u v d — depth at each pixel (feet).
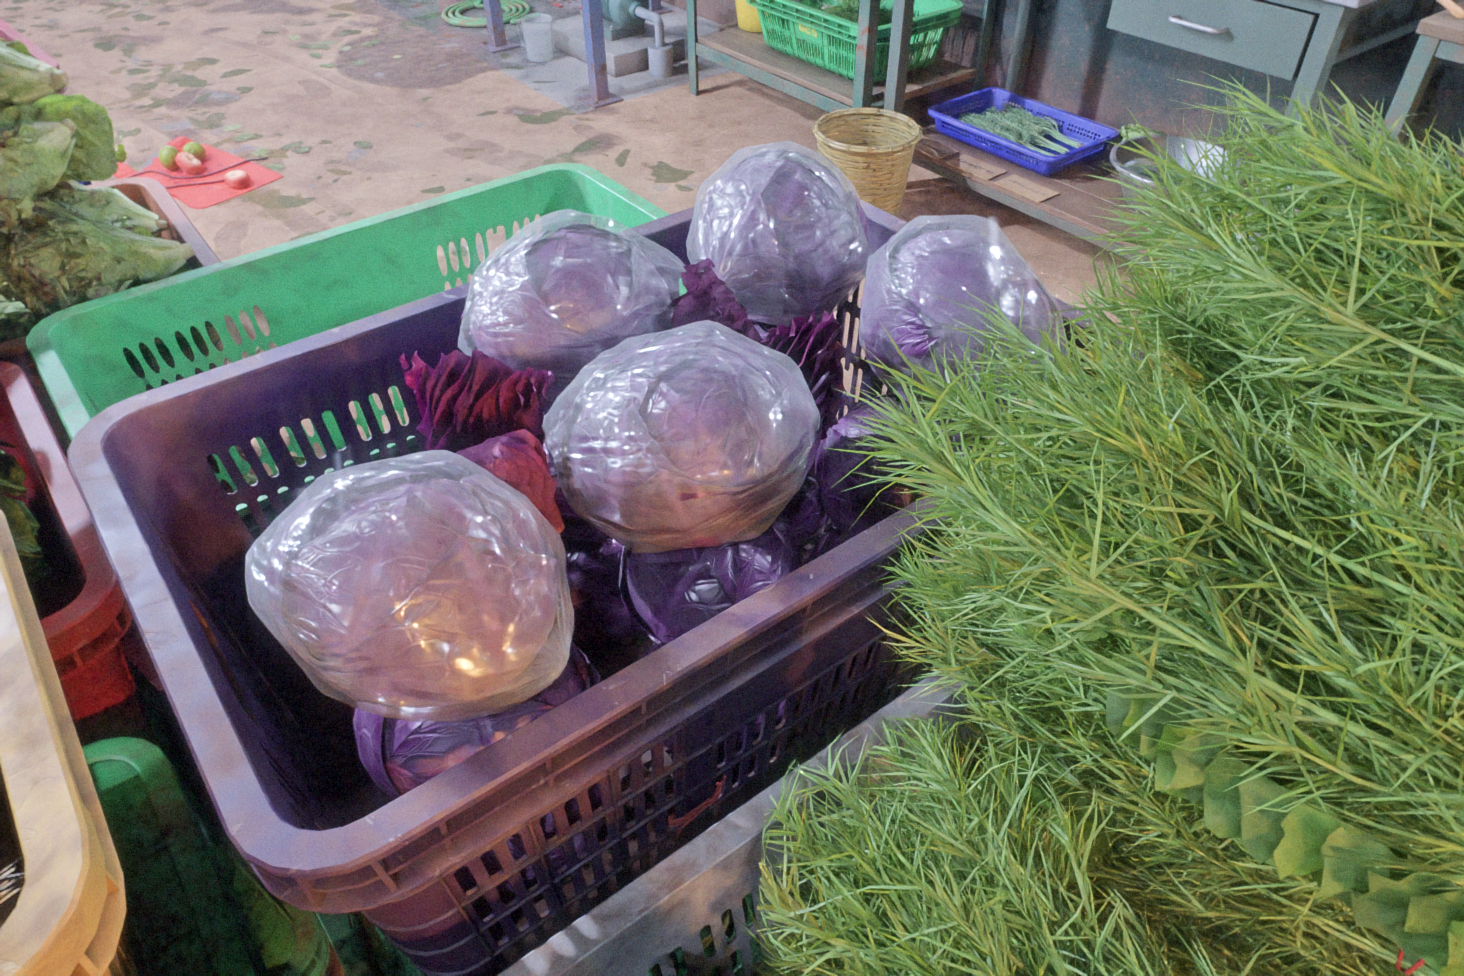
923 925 1.295
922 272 2.346
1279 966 1.746
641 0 12.132
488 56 12.784
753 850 2.122
